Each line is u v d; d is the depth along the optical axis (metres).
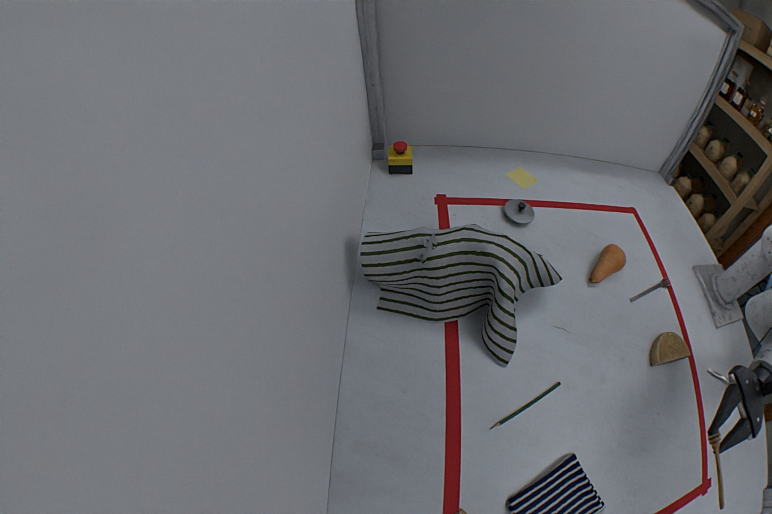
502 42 0.532
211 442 0.122
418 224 0.639
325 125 0.351
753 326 0.173
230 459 0.135
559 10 0.422
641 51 0.422
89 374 0.057
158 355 0.097
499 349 0.430
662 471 0.239
